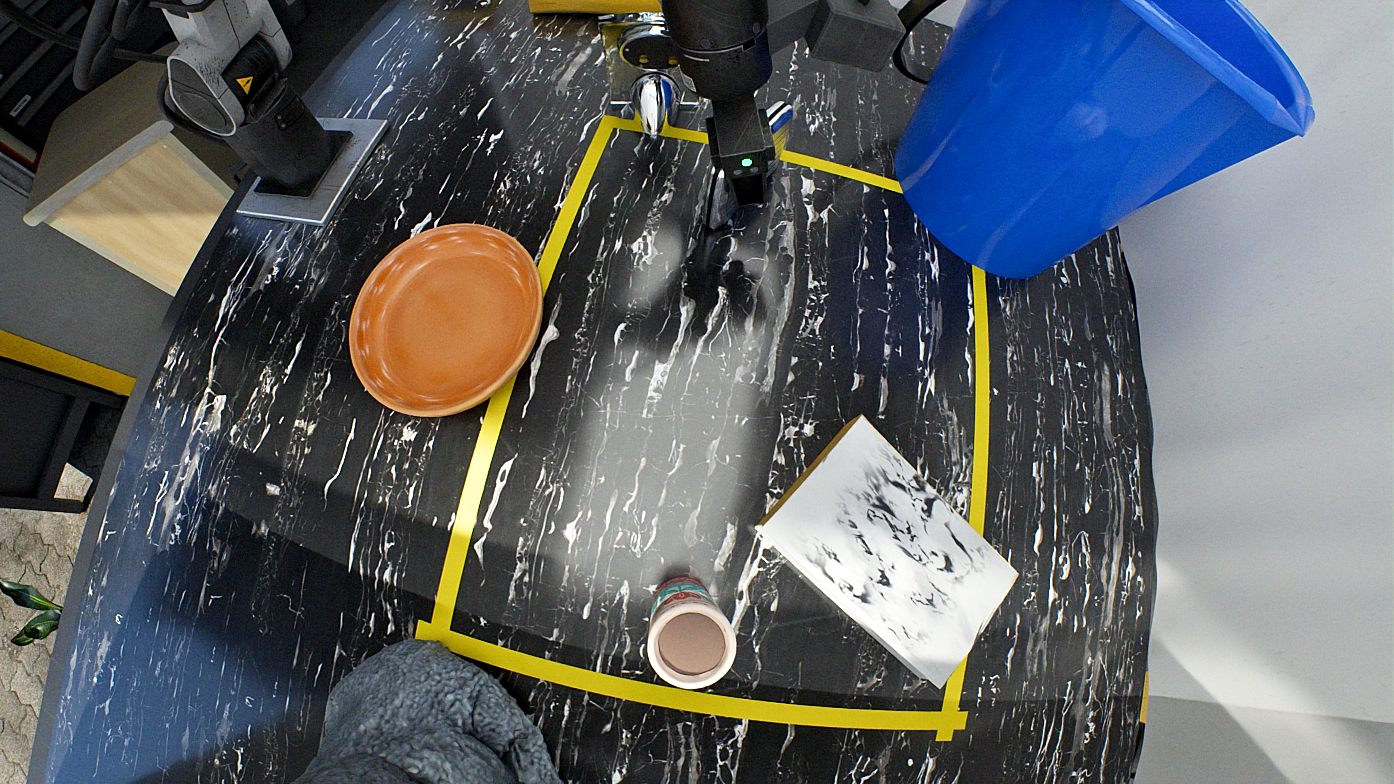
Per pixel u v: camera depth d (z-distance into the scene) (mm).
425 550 290
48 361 717
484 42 451
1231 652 227
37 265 651
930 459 342
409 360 322
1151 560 329
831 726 276
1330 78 191
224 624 249
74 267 750
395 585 280
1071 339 392
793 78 462
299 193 356
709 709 275
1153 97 187
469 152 396
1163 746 255
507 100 421
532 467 316
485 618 281
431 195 378
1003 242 358
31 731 648
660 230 383
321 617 265
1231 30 215
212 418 297
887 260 395
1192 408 328
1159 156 217
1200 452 306
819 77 468
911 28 289
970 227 368
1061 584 318
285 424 304
